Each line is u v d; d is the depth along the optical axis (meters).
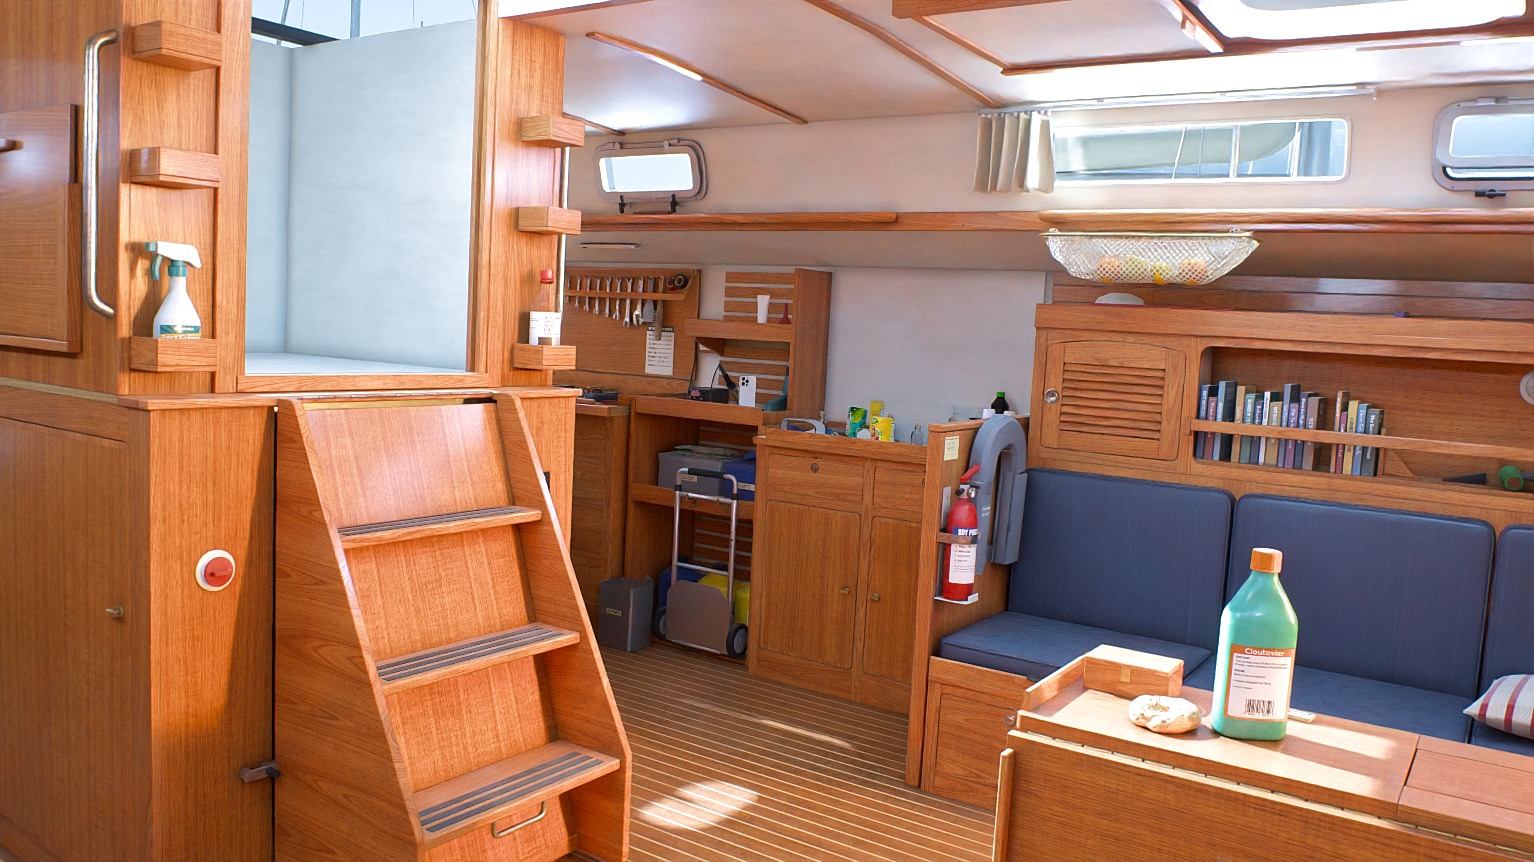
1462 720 2.626
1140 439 3.354
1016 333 3.991
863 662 3.841
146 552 2.083
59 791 2.336
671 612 4.316
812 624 3.947
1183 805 1.433
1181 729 1.515
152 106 2.095
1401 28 2.355
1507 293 3.170
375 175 3.307
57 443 2.260
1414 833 1.288
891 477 3.749
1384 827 1.304
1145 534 3.278
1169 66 2.793
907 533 3.726
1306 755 1.462
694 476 4.449
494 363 2.837
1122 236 3.103
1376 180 2.882
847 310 4.363
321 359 3.284
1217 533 3.170
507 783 2.394
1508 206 2.739
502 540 2.659
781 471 3.988
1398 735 1.555
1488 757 1.482
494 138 2.772
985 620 3.355
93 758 2.243
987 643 3.088
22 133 2.254
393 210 3.269
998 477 3.427
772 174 3.883
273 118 3.482
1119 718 1.575
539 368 2.854
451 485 2.572
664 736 3.448
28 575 2.363
